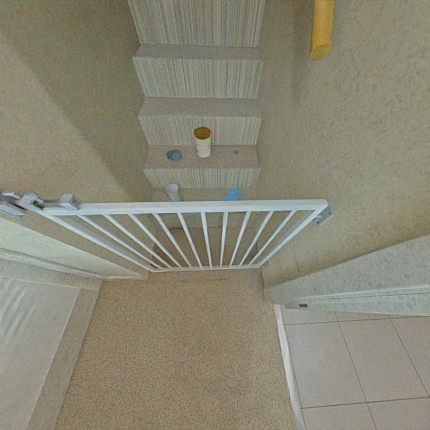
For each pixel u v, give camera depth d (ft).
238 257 3.502
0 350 1.657
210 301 3.039
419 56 0.741
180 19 2.889
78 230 1.395
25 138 1.185
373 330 2.884
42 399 2.017
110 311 2.901
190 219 3.444
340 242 1.235
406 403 2.415
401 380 2.548
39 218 1.266
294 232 1.662
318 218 1.433
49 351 2.124
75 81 1.632
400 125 0.822
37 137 1.266
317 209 1.262
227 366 2.565
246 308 2.998
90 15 1.858
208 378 2.485
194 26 2.968
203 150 3.153
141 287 3.125
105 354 2.592
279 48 2.248
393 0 0.840
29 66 1.222
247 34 3.087
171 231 3.775
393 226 0.865
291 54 1.917
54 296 2.242
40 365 2.030
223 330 2.810
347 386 2.490
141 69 2.913
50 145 1.366
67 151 1.523
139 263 2.493
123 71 2.528
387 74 0.877
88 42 1.818
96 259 1.974
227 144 3.533
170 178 3.350
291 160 1.980
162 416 2.266
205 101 3.298
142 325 2.809
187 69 2.943
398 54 0.823
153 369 2.518
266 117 2.858
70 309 2.451
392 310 1.175
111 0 2.262
